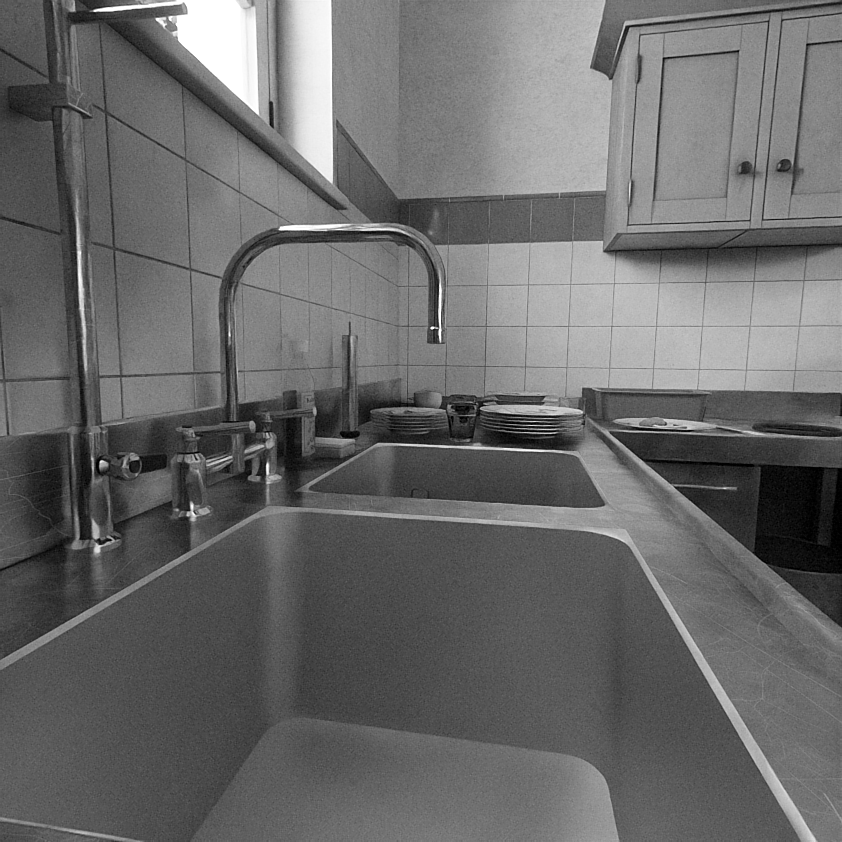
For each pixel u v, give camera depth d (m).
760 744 0.288
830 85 1.533
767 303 1.875
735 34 1.554
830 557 1.681
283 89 1.376
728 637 0.397
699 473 1.377
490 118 1.976
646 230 1.648
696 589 0.479
